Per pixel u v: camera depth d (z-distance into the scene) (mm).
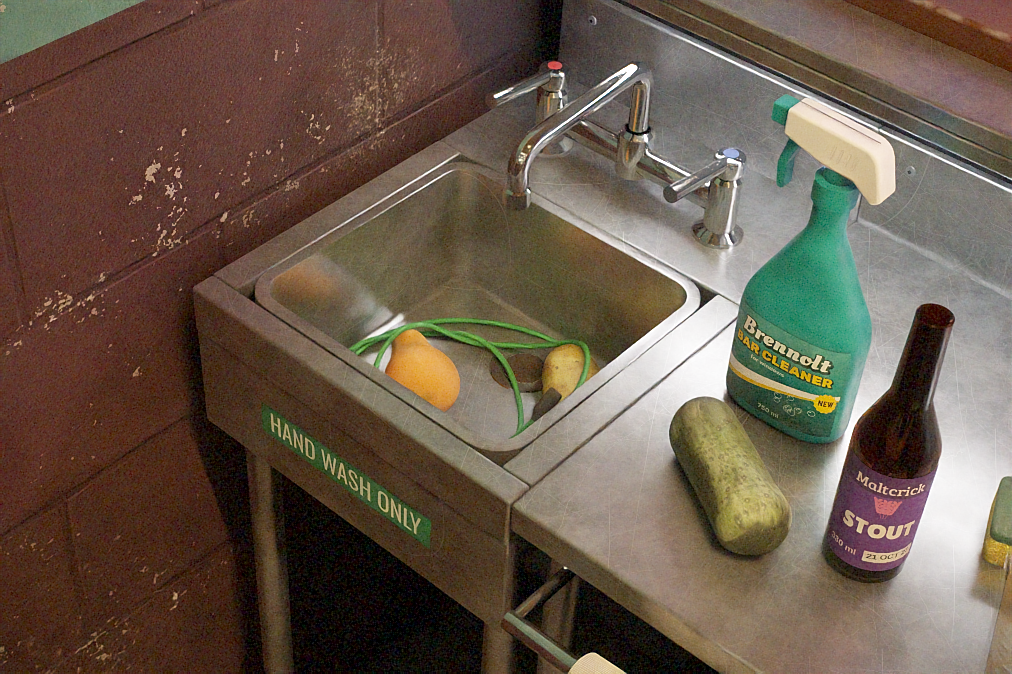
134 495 1483
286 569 1598
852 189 1102
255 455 1468
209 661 1728
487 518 1202
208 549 1622
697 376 1285
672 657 2026
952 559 1151
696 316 1341
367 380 1262
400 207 1448
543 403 1394
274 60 1345
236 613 1724
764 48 1203
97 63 1194
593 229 1425
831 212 1116
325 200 1494
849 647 1086
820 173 1114
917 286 1387
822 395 1193
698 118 1525
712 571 1131
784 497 1131
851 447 1073
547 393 1393
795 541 1156
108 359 1363
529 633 1147
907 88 1138
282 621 1636
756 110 1472
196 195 1350
